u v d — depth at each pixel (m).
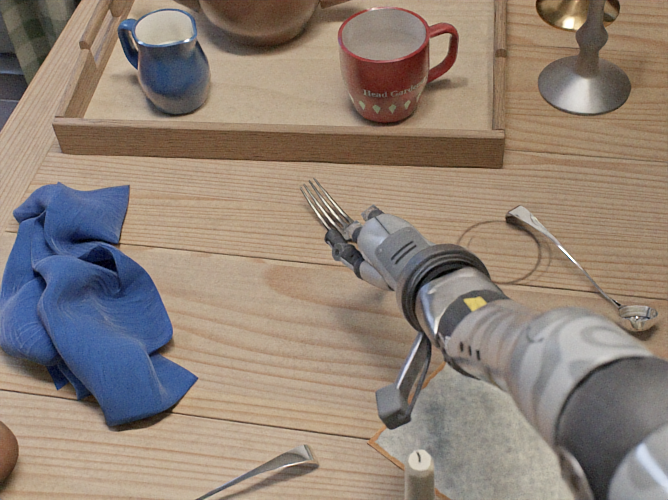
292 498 0.708
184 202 0.920
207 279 0.854
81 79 0.992
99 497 0.719
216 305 0.834
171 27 0.974
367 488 0.709
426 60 0.916
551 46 1.041
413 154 0.920
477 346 0.512
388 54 0.982
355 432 0.741
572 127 0.953
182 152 0.955
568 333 0.415
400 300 0.639
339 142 0.919
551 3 1.071
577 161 0.921
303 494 0.709
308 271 0.852
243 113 0.988
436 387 0.760
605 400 0.361
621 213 0.872
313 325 0.812
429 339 0.611
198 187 0.933
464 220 0.880
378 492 0.706
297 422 0.750
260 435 0.745
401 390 0.638
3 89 2.269
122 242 0.892
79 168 0.963
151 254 0.879
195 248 0.880
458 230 0.872
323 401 0.761
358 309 0.820
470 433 0.731
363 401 0.759
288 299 0.833
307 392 0.768
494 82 0.943
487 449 0.721
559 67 0.994
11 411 0.775
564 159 0.924
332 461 0.726
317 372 0.780
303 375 0.779
